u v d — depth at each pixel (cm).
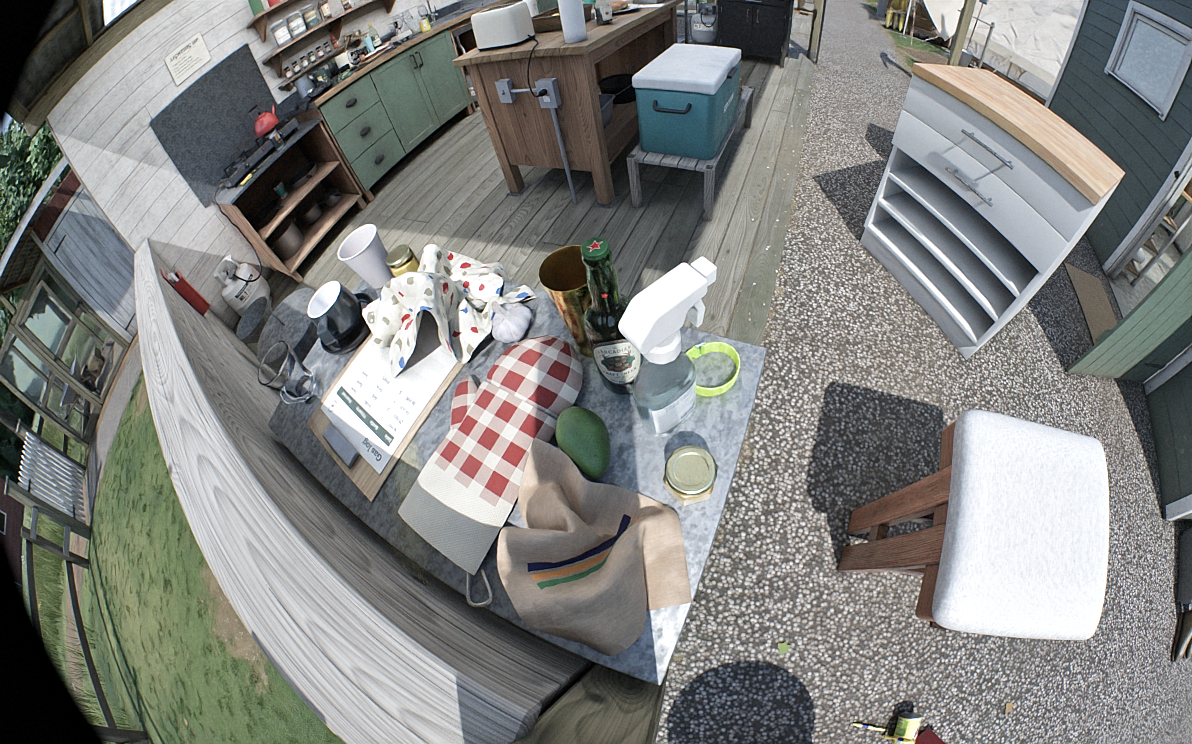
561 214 194.2
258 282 162.2
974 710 62.0
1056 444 54.2
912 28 467.1
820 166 212.8
